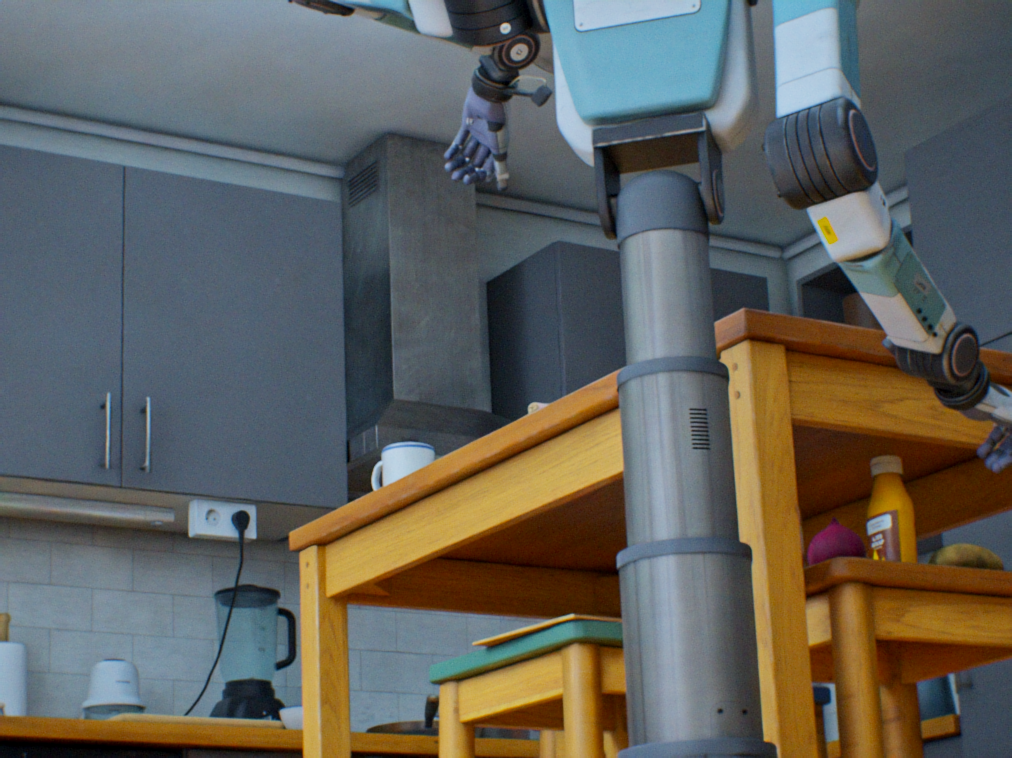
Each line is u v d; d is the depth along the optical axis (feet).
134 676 16.093
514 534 11.507
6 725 14.027
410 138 18.359
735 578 7.569
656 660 7.473
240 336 16.680
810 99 7.618
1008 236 15.827
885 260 7.728
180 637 16.996
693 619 7.470
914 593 8.545
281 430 16.642
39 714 16.252
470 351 18.087
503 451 9.955
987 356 9.111
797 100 7.650
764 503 8.343
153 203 16.607
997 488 10.239
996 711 15.368
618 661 9.437
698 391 7.751
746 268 21.003
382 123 18.098
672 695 7.413
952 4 16.414
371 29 16.454
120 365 16.105
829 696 11.273
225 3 15.952
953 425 9.037
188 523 16.970
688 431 7.698
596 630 9.308
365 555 11.143
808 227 20.757
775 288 21.123
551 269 18.488
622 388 7.883
